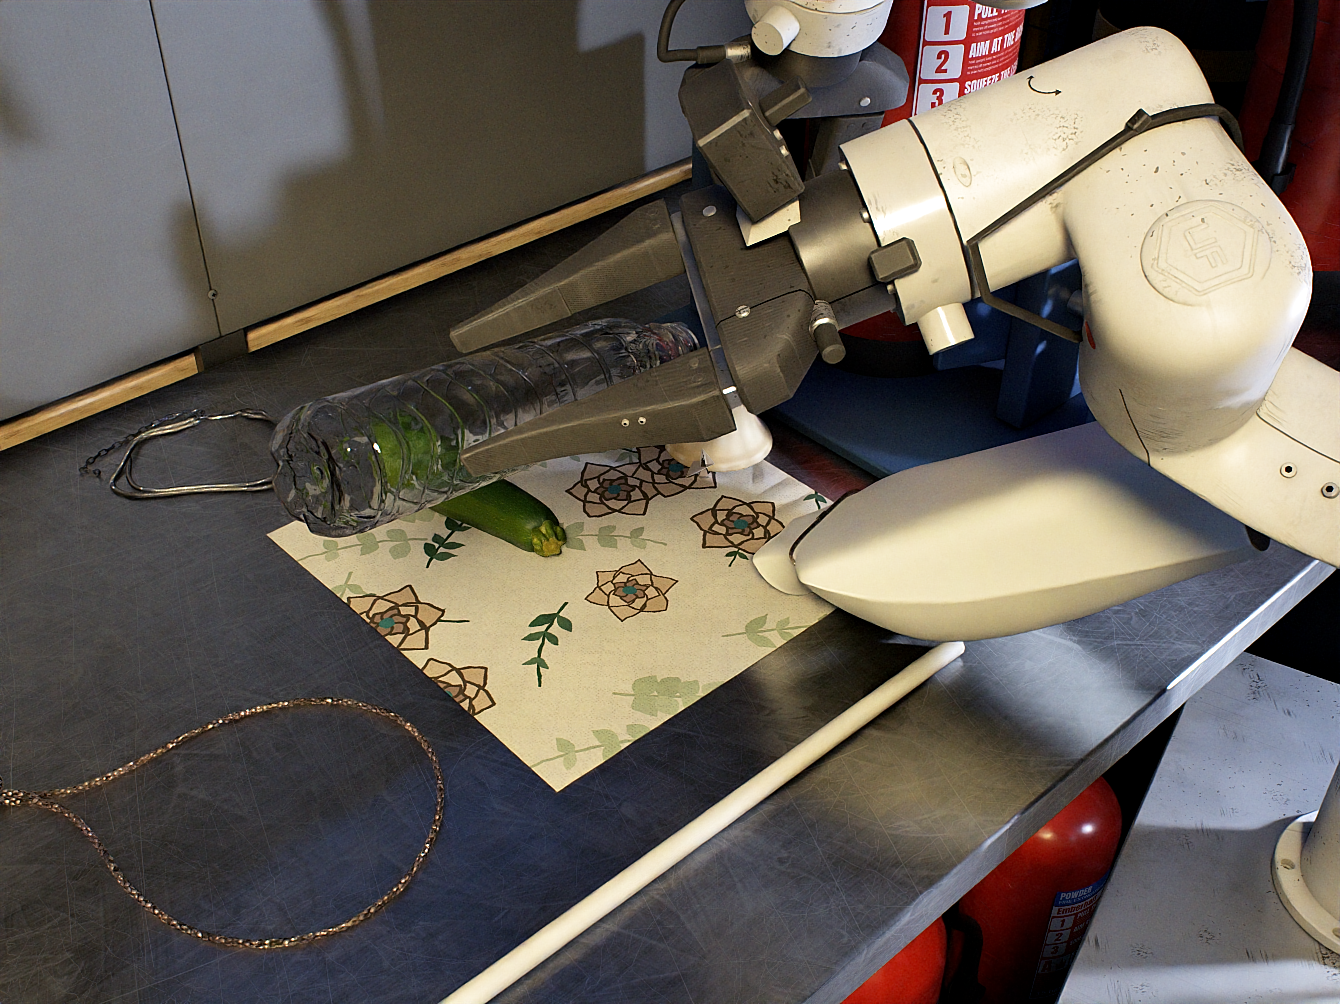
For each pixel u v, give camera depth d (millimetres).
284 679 902
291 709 882
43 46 983
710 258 579
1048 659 918
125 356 1133
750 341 539
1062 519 802
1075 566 807
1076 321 1072
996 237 542
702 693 892
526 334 1229
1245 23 1612
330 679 902
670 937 753
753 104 526
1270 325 484
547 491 1054
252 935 754
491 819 815
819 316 549
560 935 741
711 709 883
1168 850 966
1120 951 904
